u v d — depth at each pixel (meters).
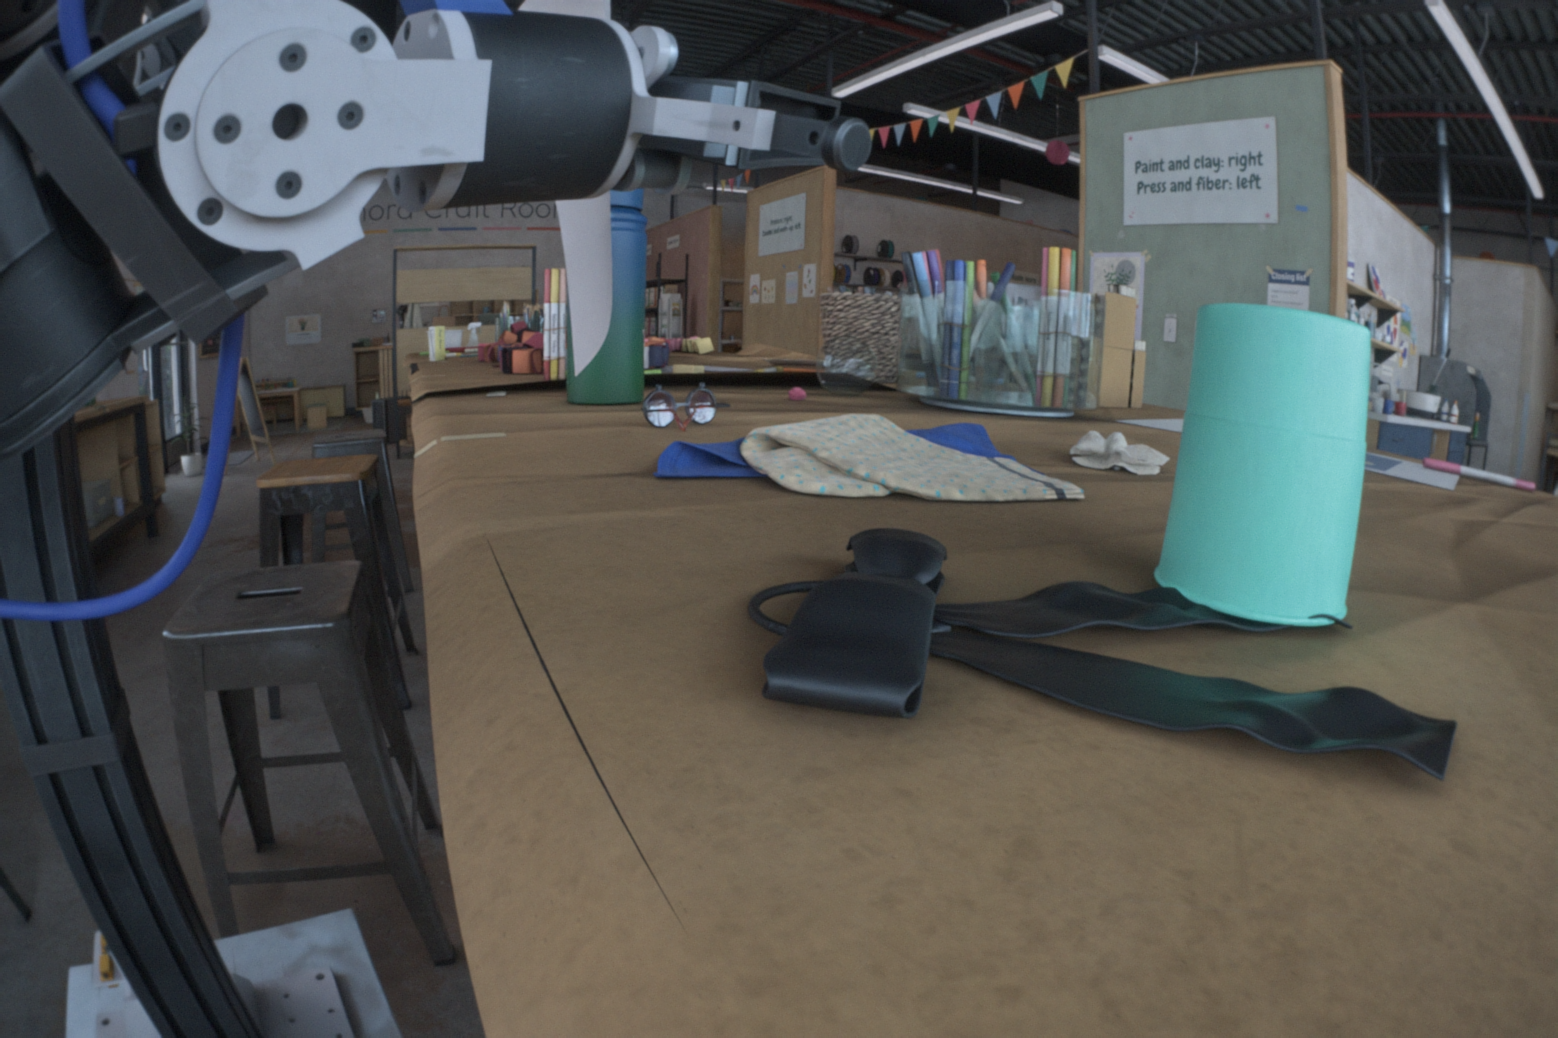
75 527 0.283
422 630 2.459
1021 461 0.524
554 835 0.122
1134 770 0.139
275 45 0.105
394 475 5.134
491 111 0.153
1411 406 3.956
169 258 0.129
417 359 2.548
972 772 0.140
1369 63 4.294
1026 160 7.766
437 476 0.428
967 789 0.135
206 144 0.106
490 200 0.180
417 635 2.414
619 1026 0.085
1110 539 0.318
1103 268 3.575
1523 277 4.046
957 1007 0.084
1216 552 0.220
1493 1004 0.061
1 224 0.092
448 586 0.256
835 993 0.087
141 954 0.306
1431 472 0.697
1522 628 0.205
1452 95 3.444
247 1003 0.413
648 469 0.439
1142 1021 0.078
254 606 0.963
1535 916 0.074
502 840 0.127
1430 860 0.097
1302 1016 0.072
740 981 0.089
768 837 0.120
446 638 0.218
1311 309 2.576
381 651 1.214
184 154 0.107
